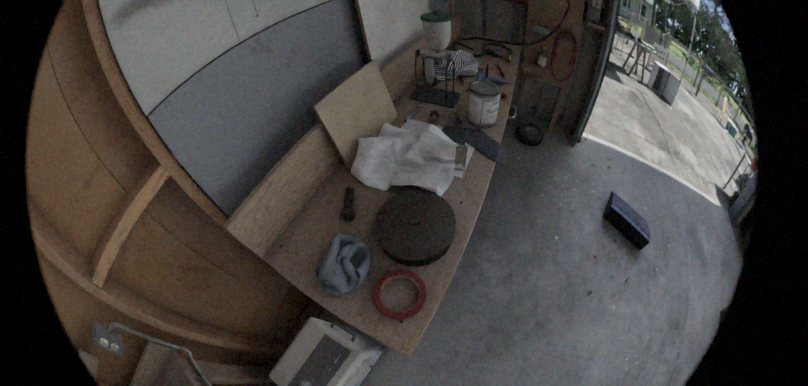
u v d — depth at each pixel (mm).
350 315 418
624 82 2520
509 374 769
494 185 1625
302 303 1112
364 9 693
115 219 248
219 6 335
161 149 335
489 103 673
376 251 515
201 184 443
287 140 671
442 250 455
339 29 699
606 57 1067
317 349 626
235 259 678
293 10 517
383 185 637
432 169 564
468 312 1080
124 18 144
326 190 654
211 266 582
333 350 624
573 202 1395
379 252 513
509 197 1536
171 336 388
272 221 526
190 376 270
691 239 697
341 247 521
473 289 1166
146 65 240
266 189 489
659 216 1035
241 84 476
